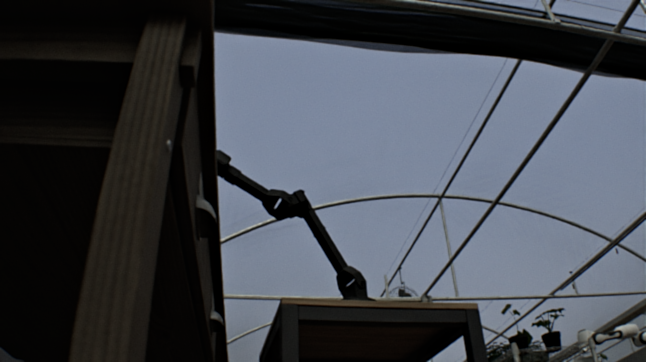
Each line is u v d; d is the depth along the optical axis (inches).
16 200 23.54
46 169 21.67
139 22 22.50
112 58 20.97
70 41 21.16
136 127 18.34
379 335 53.68
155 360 46.63
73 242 27.21
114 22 22.24
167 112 19.15
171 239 27.35
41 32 21.22
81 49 20.99
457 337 51.63
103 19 22.22
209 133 29.31
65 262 29.20
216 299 49.43
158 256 28.93
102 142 20.88
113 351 13.81
